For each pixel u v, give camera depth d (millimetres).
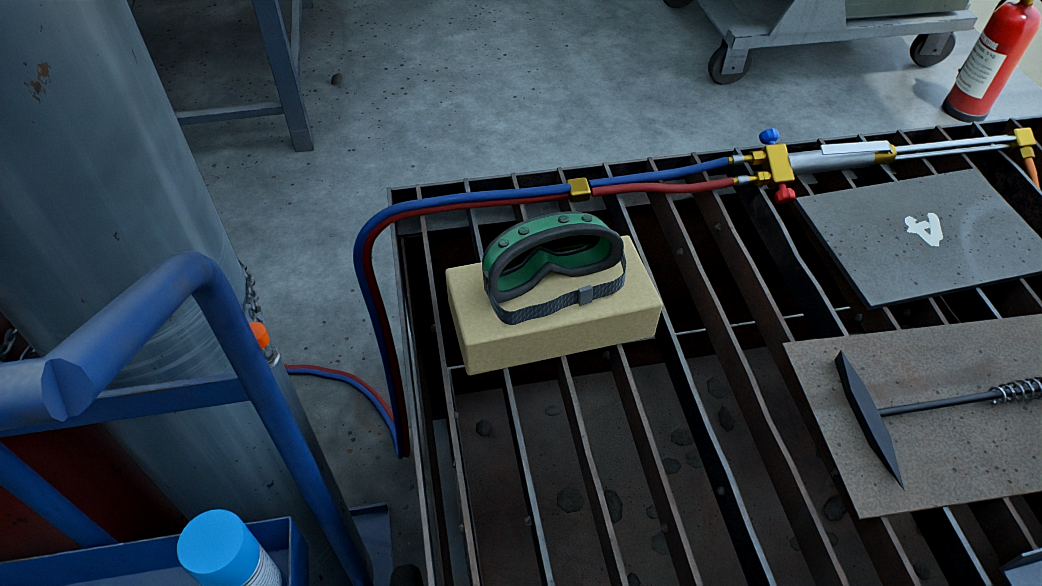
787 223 1235
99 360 306
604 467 1379
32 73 432
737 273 970
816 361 828
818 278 1384
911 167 1094
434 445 1189
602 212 1126
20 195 475
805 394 800
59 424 628
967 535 1298
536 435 1421
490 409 1457
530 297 805
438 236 1099
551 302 772
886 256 926
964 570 697
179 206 585
